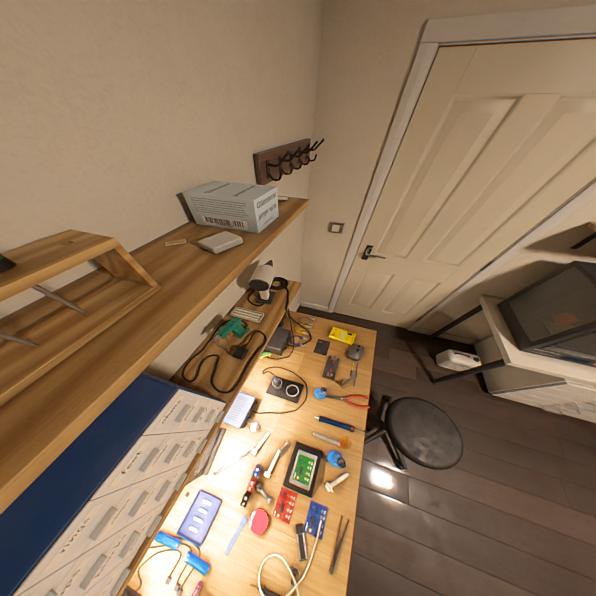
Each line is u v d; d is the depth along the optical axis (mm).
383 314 1888
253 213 346
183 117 339
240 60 407
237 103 437
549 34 553
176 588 470
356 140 878
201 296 252
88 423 162
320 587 475
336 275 1636
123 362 186
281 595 463
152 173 323
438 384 1572
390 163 903
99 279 276
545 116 680
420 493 1123
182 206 396
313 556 508
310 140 851
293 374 858
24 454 136
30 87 193
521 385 1280
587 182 772
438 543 994
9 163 196
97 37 221
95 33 219
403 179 946
